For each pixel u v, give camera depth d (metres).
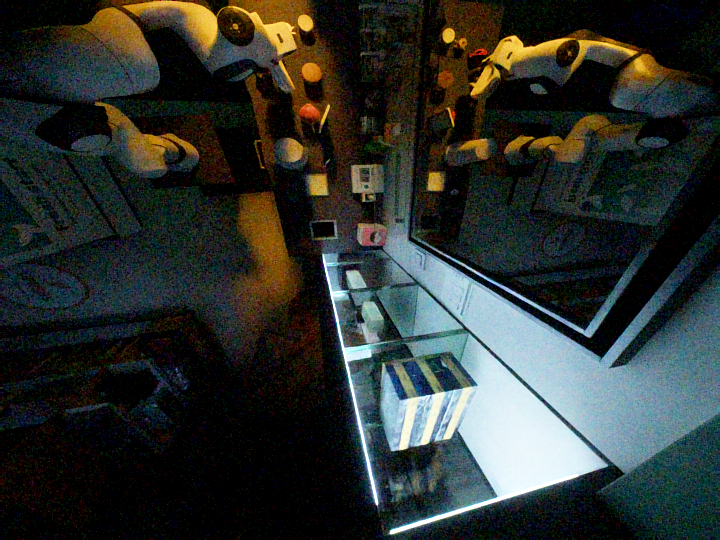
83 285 1.899
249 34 0.485
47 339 1.872
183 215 1.778
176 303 2.149
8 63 0.363
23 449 1.106
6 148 0.996
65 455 1.265
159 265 1.938
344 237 1.175
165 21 0.477
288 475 4.349
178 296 2.118
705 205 0.193
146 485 1.846
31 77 0.366
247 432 3.479
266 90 0.821
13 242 0.969
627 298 0.253
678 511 0.213
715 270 0.209
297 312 2.175
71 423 1.231
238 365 2.720
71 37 0.357
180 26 0.496
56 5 1.167
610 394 0.306
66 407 1.305
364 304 0.864
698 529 0.202
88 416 1.268
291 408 1.749
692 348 0.230
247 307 2.327
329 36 0.781
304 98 0.854
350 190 1.060
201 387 2.227
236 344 2.549
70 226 1.207
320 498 5.552
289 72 0.808
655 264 0.228
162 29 1.277
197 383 2.374
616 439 0.307
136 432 1.457
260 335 2.401
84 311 2.014
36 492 1.127
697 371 0.229
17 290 1.818
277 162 0.924
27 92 0.371
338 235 1.163
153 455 1.689
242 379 2.858
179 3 0.468
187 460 2.445
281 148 0.750
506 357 0.481
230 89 1.459
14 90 0.365
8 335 1.990
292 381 1.587
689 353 0.232
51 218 1.125
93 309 2.021
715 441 0.186
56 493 1.201
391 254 1.128
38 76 0.361
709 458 0.190
